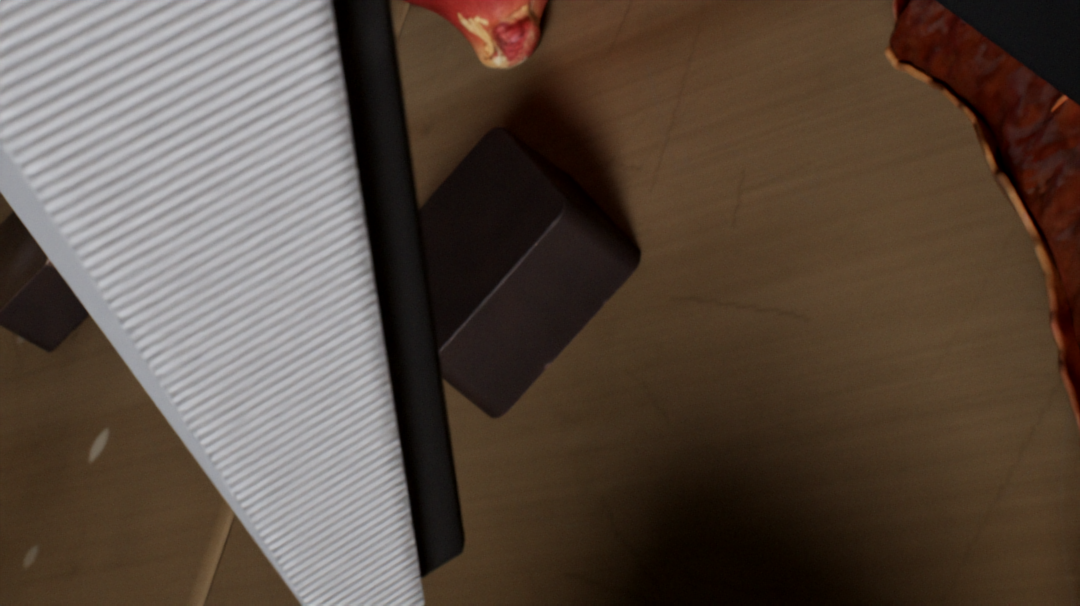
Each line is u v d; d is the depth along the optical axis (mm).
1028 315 227
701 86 299
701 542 245
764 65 290
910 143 258
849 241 256
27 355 424
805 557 231
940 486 223
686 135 295
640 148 301
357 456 50
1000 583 210
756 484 244
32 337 411
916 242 247
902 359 238
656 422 264
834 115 272
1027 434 218
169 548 337
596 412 274
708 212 280
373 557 54
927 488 224
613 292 285
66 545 364
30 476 390
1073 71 65
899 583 219
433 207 305
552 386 284
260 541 53
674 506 252
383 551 54
